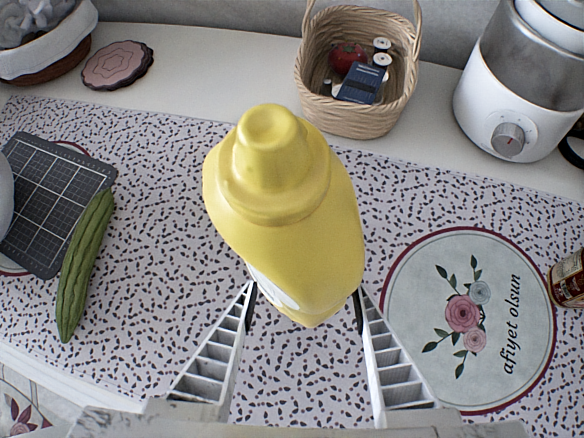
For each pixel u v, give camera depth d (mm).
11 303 405
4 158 428
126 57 559
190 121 508
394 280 402
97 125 517
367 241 423
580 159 441
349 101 444
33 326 392
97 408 101
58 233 441
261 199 121
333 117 442
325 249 140
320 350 374
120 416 99
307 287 144
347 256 146
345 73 505
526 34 316
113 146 498
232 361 143
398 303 391
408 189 449
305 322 232
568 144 451
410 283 400
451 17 496
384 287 399
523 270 398
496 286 393
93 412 99
